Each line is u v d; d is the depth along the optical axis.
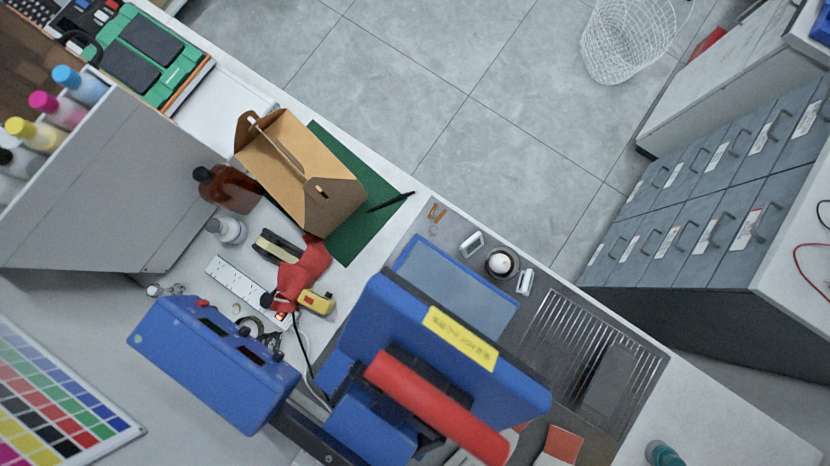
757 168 0.915
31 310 0.552
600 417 0.773
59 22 0.829
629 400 0.807
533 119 1.712
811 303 0.683
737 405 0.808
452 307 0.723
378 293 0.414
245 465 0.544
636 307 1.240
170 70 0.771
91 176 0.532
